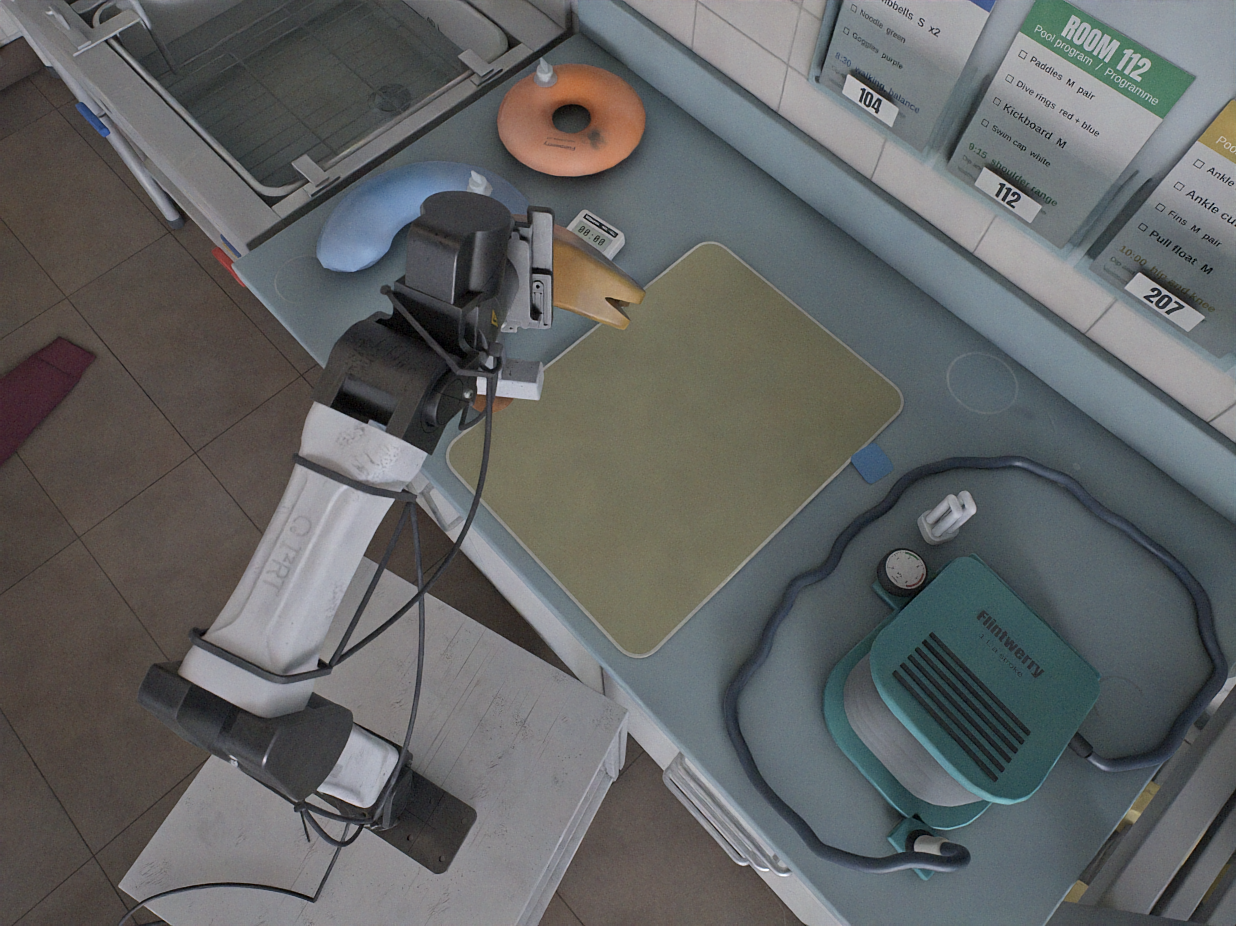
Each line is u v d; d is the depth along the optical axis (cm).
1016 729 78.1
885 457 99.6
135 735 172.5
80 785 168.7
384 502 54.3
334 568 51.8
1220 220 74.4
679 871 162.4
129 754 171.0
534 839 89.0
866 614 92.2
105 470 196.5
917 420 101.9
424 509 178.6
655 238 113.0
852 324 107.5
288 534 50.8
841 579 93.8
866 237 110.7
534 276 68.1
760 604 92.6
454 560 187.7
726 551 94.7
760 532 95.6
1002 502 97.6
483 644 97.3
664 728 87.5
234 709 55.1
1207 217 75.1
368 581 100.4
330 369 52.5
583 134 115.7
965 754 74.6
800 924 158.8
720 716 87.8
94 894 160.8
